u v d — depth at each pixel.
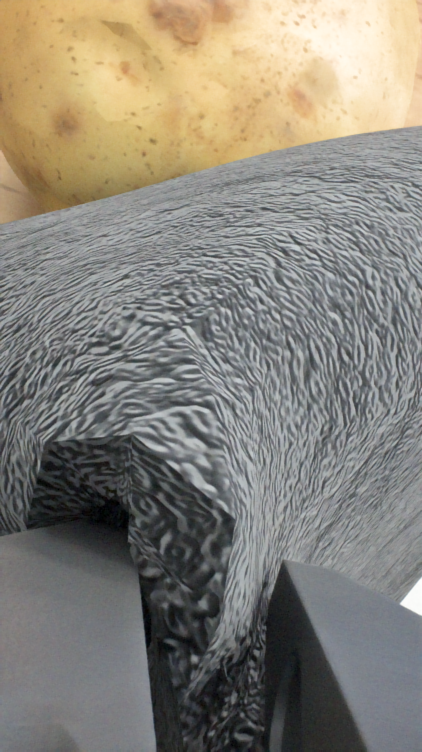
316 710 0.097
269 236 0.134
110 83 0.236
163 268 0.129
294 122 0.238
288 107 0.237
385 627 0.107
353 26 0.240
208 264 0.128
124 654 0.089
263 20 0.234
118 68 0.236
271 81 0.236
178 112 0.235
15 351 0.129
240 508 0.104
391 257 0.141
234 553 0.103
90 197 0.247
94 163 0.241
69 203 0.253
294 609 0.111
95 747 0.075
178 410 0.108
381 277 0.137
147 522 0.107
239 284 0.124
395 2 0.248
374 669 0.097
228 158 0.240
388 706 0.090
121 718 0.079
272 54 0.235
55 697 0.080
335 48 0.238
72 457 0.111
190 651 0.105
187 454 0.105
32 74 0.242
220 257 0.130
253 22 0.234
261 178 0.158
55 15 0.238
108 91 0.236
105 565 0.107
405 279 0.140
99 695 0.082
